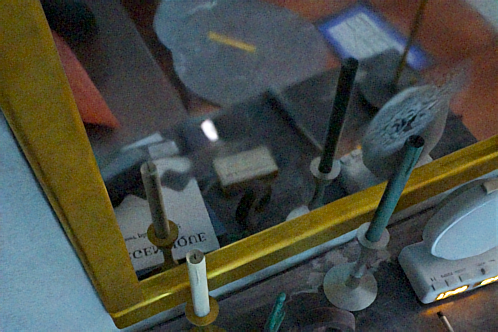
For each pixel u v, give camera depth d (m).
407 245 0.912
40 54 0.346
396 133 0.660
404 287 0.877
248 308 0.863
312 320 0.769
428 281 0.830
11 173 0.463
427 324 0.848
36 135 0.399
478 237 0.741
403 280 0.883
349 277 0.840
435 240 0.767
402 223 0.932
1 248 0.539
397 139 0.674
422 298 0.845
